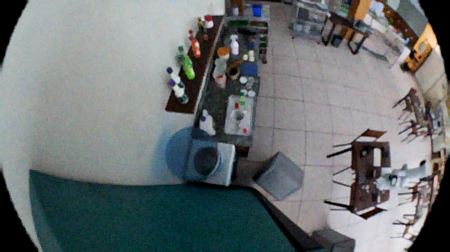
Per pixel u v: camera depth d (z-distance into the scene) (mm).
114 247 91
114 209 201
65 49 176
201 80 797
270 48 2692
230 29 1732
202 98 1272
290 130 2000
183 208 386
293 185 994
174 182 916
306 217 1463
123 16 344
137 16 410
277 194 1112
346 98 2043
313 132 1930
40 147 129
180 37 786
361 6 1436
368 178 895
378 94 1932
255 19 1668
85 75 271
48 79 146
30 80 86
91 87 303
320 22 2131
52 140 172
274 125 2066
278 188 1090
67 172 211
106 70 350
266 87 2333
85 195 181
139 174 562
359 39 2667
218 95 1330
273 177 1094
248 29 1691
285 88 2281
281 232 260
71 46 193
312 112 2052
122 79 432
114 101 410
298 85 2273
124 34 382
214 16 1086
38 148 121
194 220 302
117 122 433
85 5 176
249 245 197
